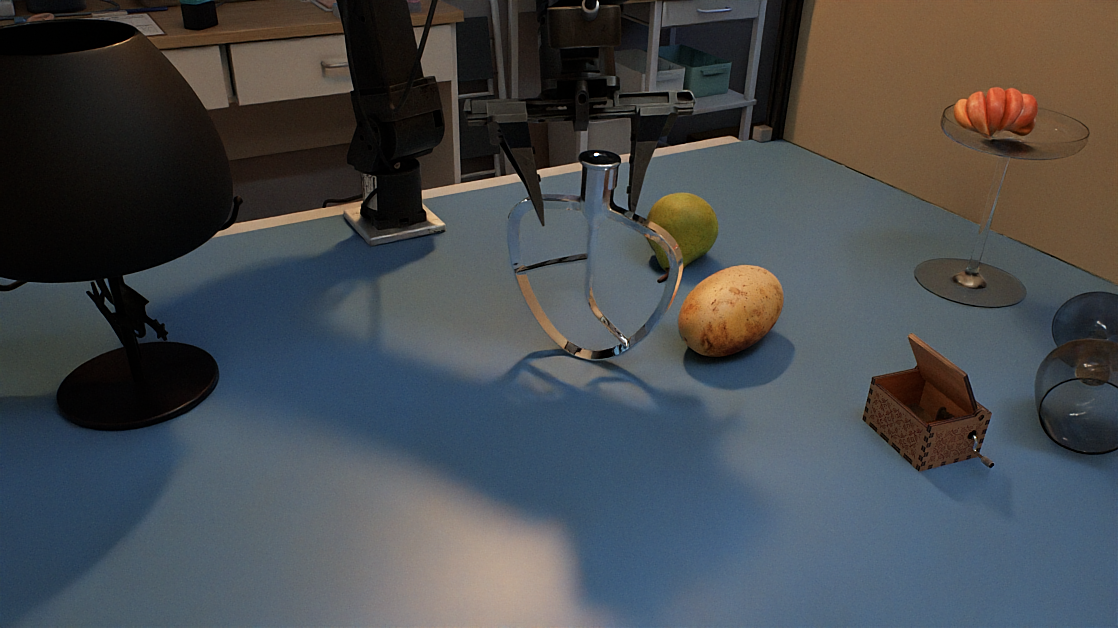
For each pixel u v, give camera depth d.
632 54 2.886
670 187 1.075
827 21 1.123
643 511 0.586
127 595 0.514
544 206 0.695
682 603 0.520
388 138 0.867
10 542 0.548
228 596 0.516
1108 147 0.860
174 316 0.785
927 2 0.994
